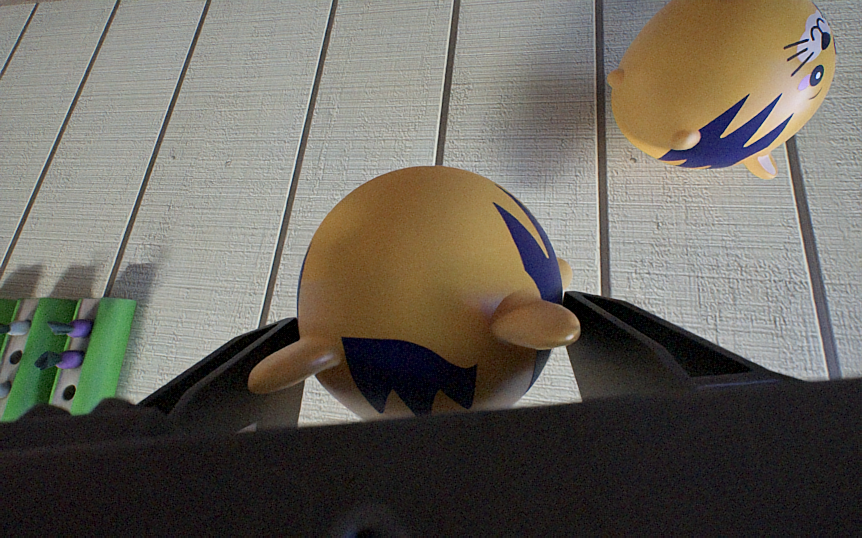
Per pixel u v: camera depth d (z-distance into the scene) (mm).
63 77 351
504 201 82
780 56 147
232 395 64
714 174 225
